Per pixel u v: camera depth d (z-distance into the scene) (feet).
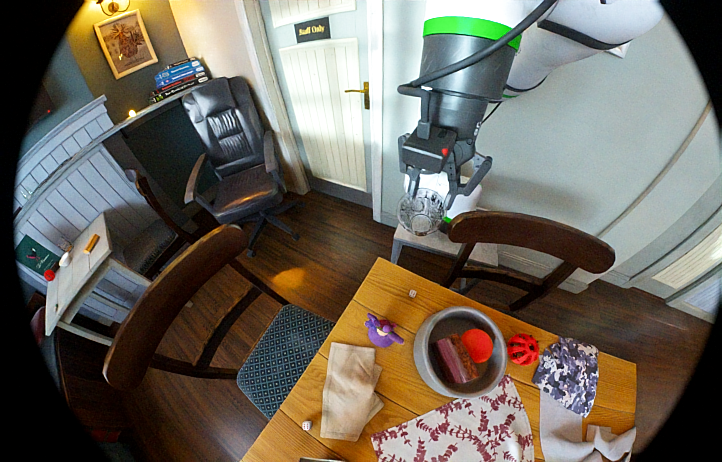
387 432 0.842
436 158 0.508
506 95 1.206
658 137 1.113
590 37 0.301
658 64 0.689
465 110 0.565
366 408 0.919
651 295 2.819
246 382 1.598
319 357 1.160
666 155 1.127
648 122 1.126
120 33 1.817
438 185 2.163
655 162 1.285
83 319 2.318
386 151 3.545
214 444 1.813
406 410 0.928
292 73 3.432
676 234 1.729
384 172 3.948
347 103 3.478
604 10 0.196
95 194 2.225
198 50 3.422
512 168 2.628
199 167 3.425
